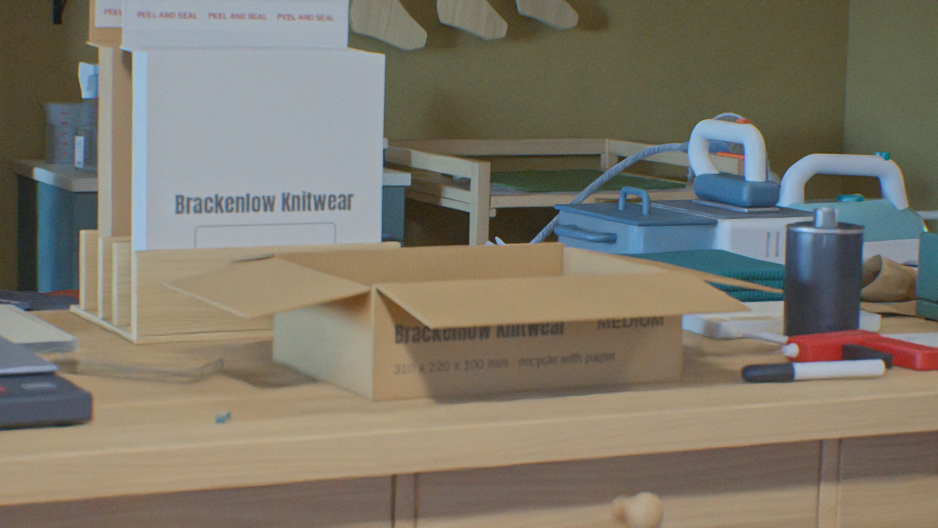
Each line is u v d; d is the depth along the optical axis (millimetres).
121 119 2281
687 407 1933
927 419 2034
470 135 5943
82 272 2334
